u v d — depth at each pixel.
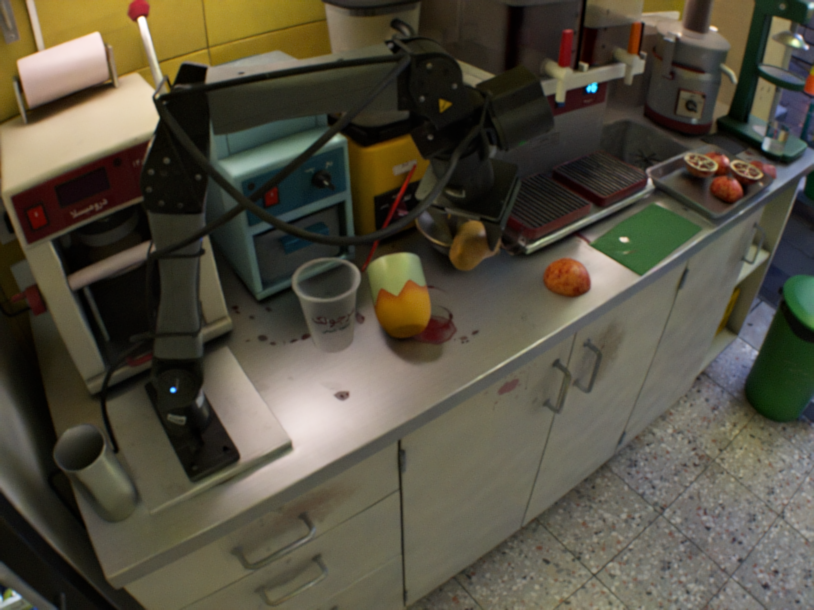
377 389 0.831
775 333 1.739
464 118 0.577
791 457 1.731
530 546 1.563
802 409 1.807
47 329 0.913
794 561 1.442
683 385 1.758
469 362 0.870
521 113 0.566
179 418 0.710
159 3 0.840
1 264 0.896
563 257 1.062
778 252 2.629
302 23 1.026
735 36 1.693
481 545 1.380
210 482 0.696
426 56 0.504
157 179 0.500
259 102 0.490
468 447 1.012
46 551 0.566
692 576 1.452
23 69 0.673
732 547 1.507
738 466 1.725
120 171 0.657
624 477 1.724
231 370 0.837
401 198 1.053
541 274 1.024
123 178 0.664
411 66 0.498
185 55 0.928
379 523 0.973
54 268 0.670
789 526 1.535
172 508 0.676
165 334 0.617
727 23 1.694
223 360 0.852
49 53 0.695
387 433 0.778
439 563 1.275
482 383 0.860
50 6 0.725
